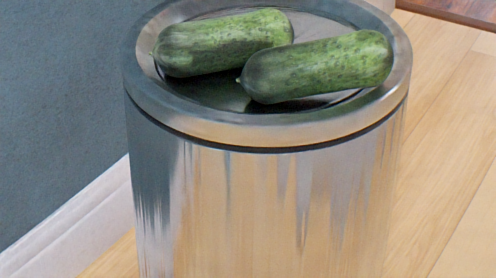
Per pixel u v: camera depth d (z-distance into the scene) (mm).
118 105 1405
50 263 1315
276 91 750
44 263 1302
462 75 1878
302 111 755
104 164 1411
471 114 1731
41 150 1265
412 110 1767
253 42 816
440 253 1358
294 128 717
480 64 1915
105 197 1407
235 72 834
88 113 1341
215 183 762
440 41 2030
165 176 801
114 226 1444
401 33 849
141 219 882
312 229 774
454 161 1589
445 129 1691
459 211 1452
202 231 797
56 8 1220
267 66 751
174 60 808
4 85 1166
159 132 782
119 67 1382
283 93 752
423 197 1501
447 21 2122
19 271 1258
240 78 773
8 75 1169
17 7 1153
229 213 772
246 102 782
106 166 1417
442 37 2047
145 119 797
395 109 773
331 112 729
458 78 1867
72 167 1339
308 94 756
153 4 1420
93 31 1304
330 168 745
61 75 1264
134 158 855
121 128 1428
